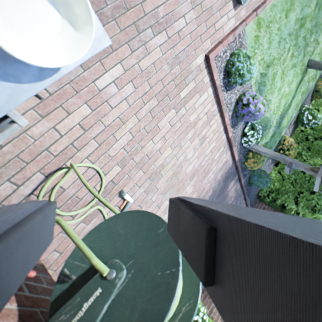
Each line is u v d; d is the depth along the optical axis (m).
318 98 5.574
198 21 1.794
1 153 1.060
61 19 0.374
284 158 2.877
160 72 1.653
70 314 0.530
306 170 2.737
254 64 2.252
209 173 2.726
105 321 0.524
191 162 2.342
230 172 3.200
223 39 2.091
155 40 1.535
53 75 0.394
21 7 0.332
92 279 0.571
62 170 1.296
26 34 0.345
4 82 0.346
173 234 0.061
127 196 1.736
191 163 2.351
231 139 2.797
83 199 1.480
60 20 0.374
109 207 0.913
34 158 1.178
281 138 4.576
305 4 3.368
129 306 0.534
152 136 1.791
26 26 0.343
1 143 1.049
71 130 1.281
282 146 4.502
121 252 0.620
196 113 2.148
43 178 1.243
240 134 2.997
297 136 5.257
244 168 3.497
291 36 3.339
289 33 3.245
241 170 3.424
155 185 2.008
